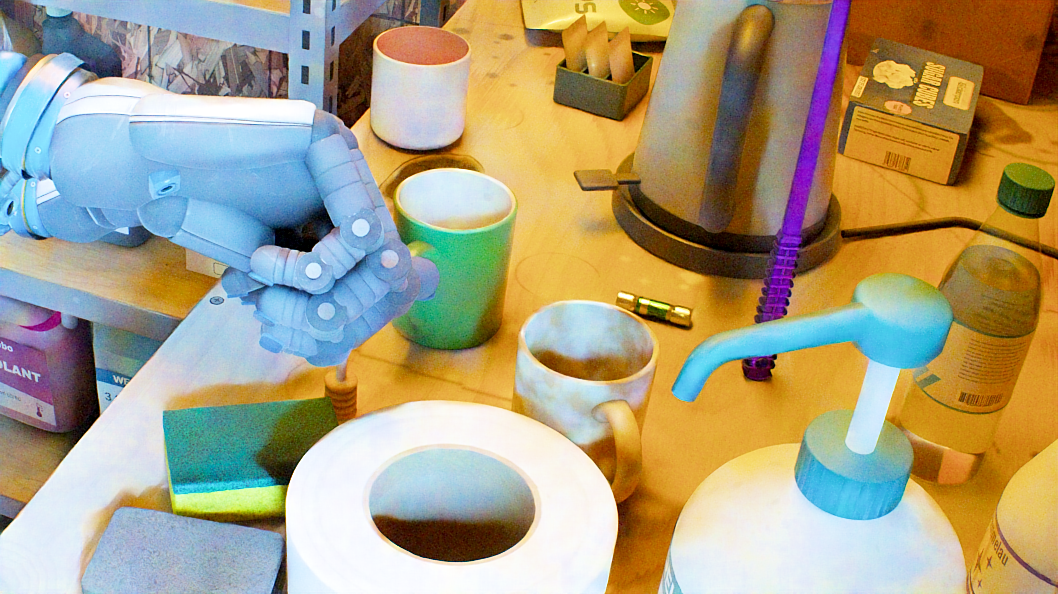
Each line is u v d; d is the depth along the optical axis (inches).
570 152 45.14
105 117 24.44
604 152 45.36
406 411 26.90
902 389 35.97
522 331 30.17
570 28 47.60
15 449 75.70
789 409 34.84
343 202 24.72
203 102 24.71
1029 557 24.13
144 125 24.41
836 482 19.88
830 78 30.98
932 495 32.46
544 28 51.35
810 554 20.12
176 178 25.66
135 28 79.27
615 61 47.10
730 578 20.39
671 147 39.28
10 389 76.03
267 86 78.74
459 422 26.76
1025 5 50.21
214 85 79.76
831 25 30.25
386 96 43.18
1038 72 55.43
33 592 27.16
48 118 24.82
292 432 30.42
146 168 25.20
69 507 29.37
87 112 24.47
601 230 41.24
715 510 21.38
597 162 44.74
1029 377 36.94
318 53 52.05
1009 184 28.96
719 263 39.40
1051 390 36.52
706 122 38.21
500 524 26.75
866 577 19.95
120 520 27.53
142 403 32.60
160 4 53.04
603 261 39.83
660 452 32.99
